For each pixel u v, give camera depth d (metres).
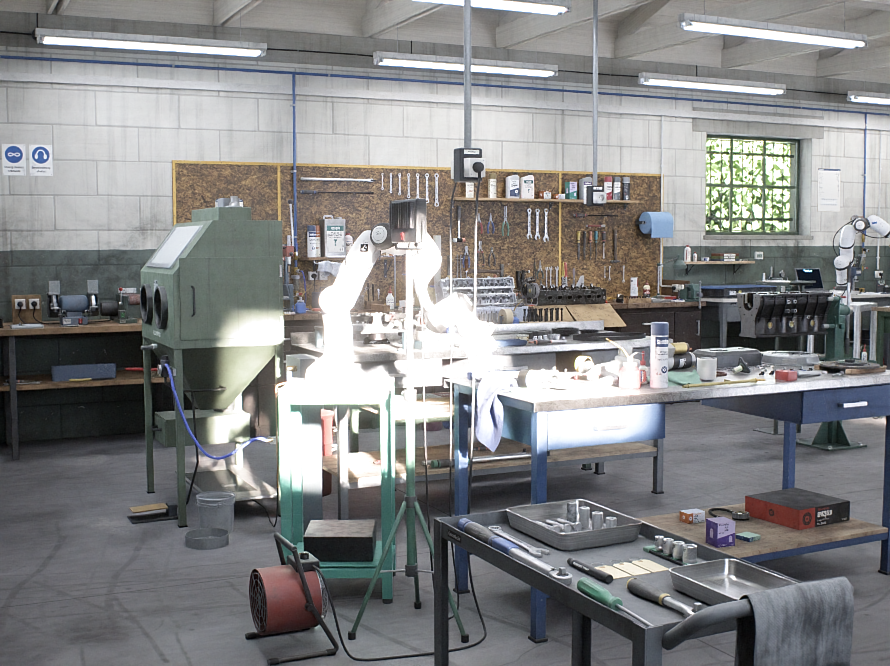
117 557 4.855
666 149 9.918
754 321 7.052
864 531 4.473
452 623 4.009
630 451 5.966
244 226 5.404
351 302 4.321
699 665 3.585
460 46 8.962
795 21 10.024
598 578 1.972
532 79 9.273
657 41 9.073
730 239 10.283
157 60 7.934
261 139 8.310
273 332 5.500
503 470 5.632
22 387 7.062
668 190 9.960
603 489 6.185
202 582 4.499
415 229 3.733
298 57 8.383
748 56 9.804
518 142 9.261
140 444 7.617
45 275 7.709
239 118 8.225
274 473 6.651
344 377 4.286
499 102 9.110
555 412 3.776
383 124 8.726
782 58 10.454
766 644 1.592
